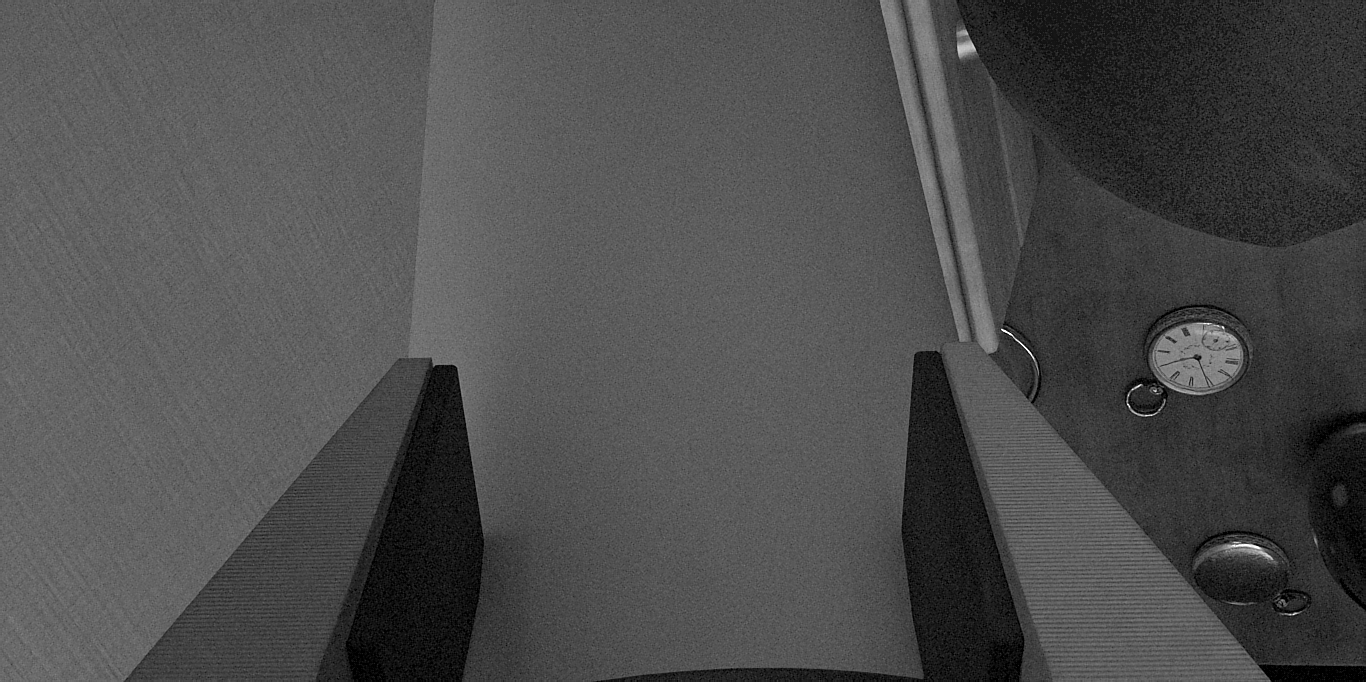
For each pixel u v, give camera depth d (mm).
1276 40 165
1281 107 172
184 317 308
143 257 299
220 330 318
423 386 102
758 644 102
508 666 107
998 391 95
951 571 88
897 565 110
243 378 324
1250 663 70
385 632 81
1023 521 82
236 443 321
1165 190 191
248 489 324
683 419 115
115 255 292
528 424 120
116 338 291
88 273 285
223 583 82
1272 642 714
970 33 209
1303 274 583
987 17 195
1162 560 78
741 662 101
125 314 293
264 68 337
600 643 104
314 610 79
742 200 131
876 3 176
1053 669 71
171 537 302
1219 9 167
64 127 281
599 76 144
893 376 124
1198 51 172
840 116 146
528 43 153
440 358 136
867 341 125
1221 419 642
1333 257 573
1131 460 675
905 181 150
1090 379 655
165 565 300
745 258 126
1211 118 177
